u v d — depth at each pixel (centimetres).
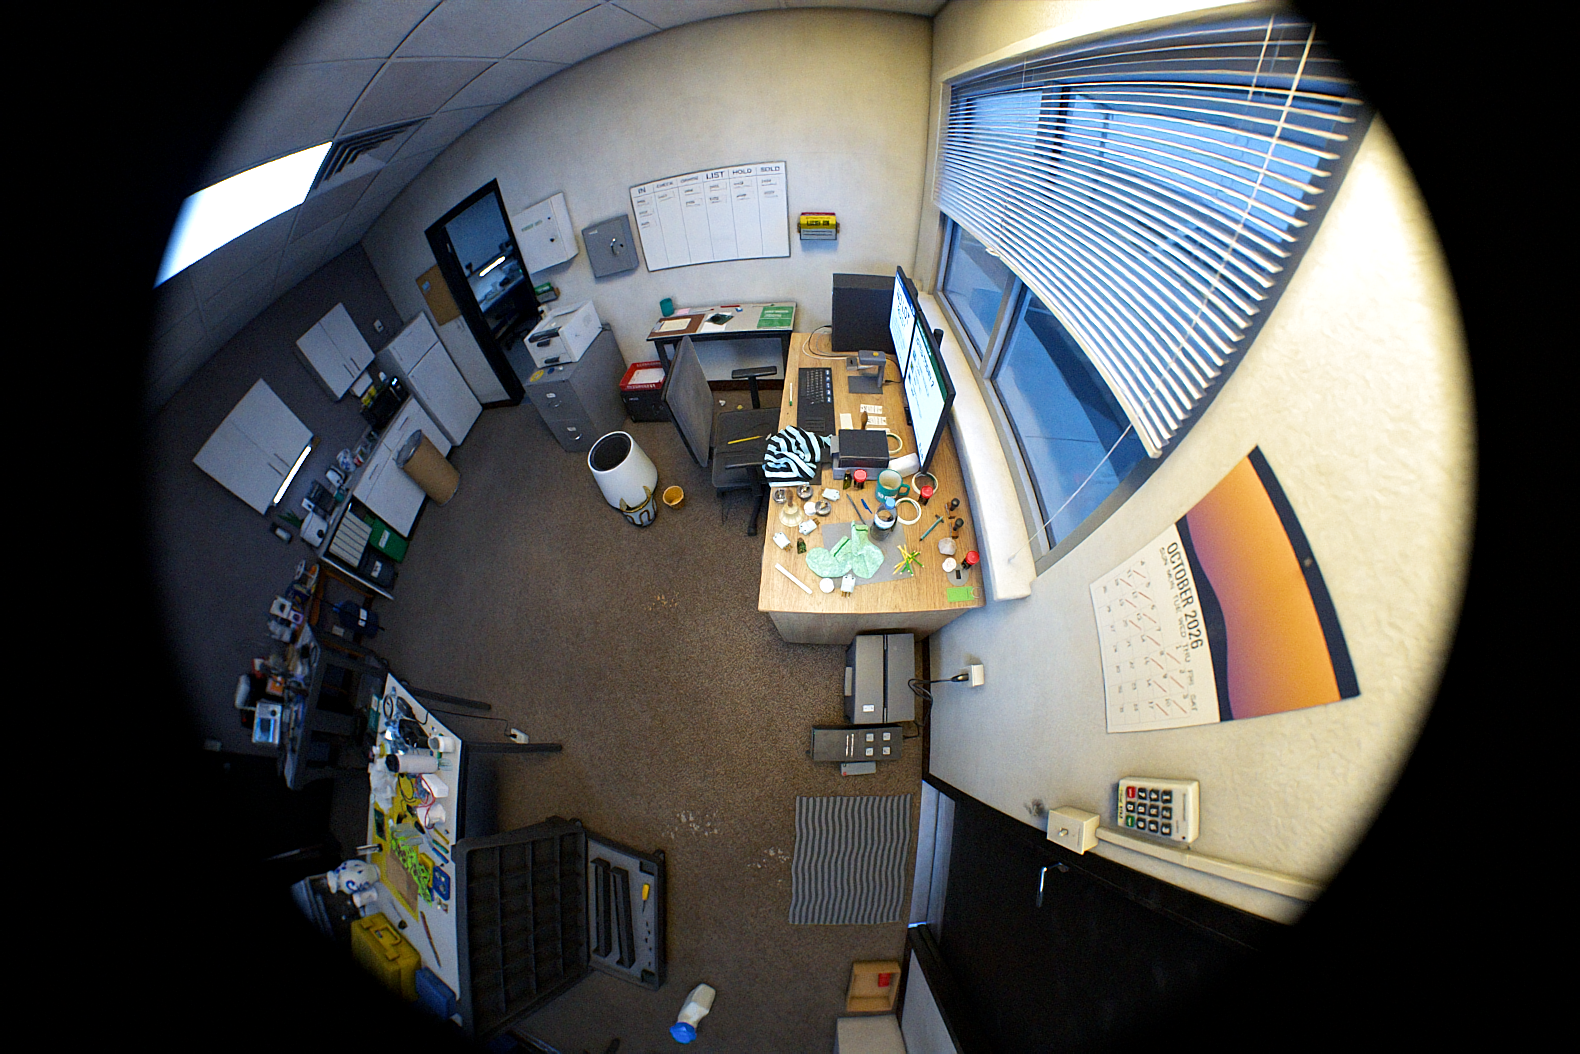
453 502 204.6
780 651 154.0
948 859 66.6
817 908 62.9
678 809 98.7
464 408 246.0
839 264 182.3
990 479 90.9
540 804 82.4
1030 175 55.1
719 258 179.0
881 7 52.4
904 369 125.7
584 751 111.0
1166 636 26.1
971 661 96.5
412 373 166.8
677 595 171.1
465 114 50.4
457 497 208.0
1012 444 92.0
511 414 269.5
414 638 123.6
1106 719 32.2
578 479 218.2
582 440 223.0
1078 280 45.4
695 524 197.2
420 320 162.9
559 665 139.8
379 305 128.7
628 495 188.4
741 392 263.5
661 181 135.6
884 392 150.9
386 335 148.0
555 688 130.8
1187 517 26.7
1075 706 41.9
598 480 178.8
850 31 67.3
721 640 157.1
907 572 102.4
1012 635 74.9
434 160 70.6
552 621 155.5
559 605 162.2
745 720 132.1
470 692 114.3
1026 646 66.8
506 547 182.7
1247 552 15.3
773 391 262.9
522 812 75.0
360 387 121.9
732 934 49.6
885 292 141.0
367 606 120.8
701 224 160.4
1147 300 29.8
